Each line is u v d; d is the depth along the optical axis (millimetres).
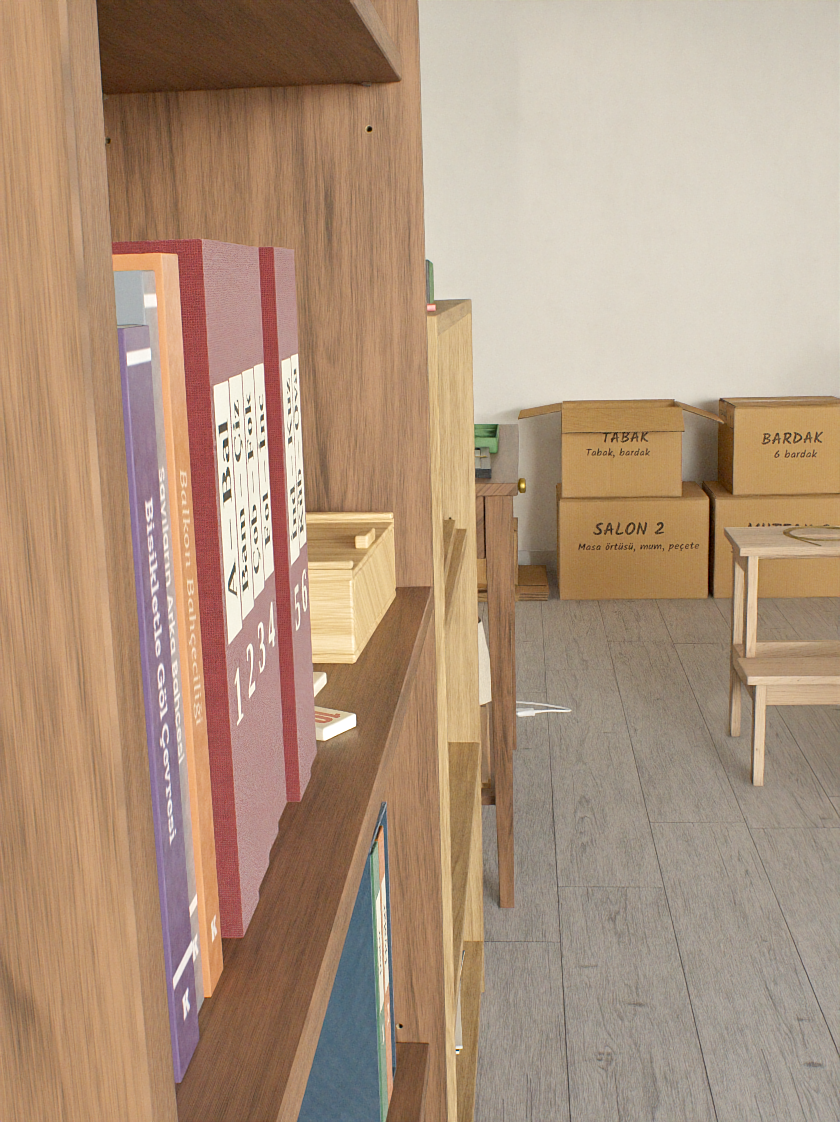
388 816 1069
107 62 826
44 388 220
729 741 3175
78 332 218
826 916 2299
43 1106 249
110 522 230
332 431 1008
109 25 708
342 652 824
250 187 975
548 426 4949
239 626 483
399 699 755
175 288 409
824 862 2510
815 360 4827
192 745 425
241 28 731
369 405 1002
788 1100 1787
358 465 1012
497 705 2294
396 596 997
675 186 4738
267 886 525
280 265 574
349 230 976
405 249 976
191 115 968
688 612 4384
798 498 4463
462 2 4662
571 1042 1946
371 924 948
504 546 2236
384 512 979
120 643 235
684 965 2153
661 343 4856
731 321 4821
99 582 227
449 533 1809
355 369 997
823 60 4612
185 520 419
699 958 2174
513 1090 1833
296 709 602
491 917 2339
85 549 226
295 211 976
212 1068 402
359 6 699
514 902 2377
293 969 460
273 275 561
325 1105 983
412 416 1001
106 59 815
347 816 591
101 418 225
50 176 213
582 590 4584
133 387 357
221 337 460
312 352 997
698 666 3784
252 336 543
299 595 614
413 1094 1036
